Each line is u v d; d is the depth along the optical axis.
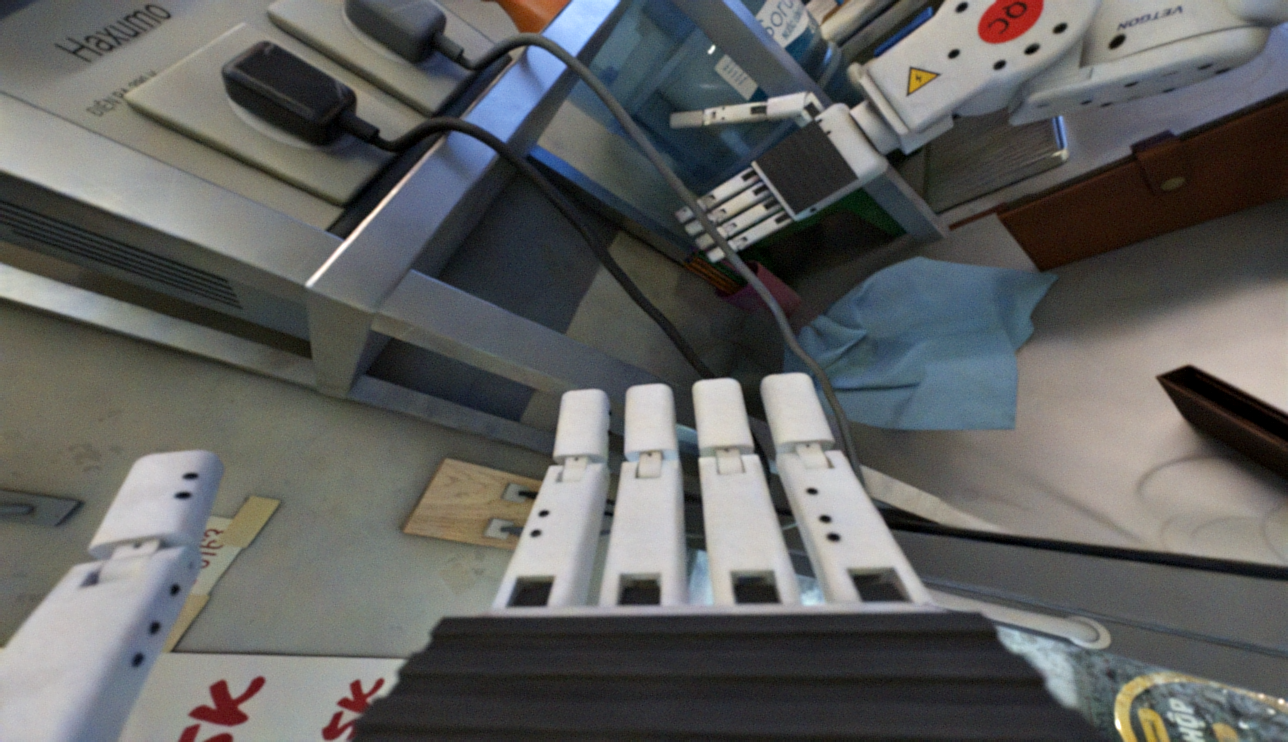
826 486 0.096
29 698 0.057
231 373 0.393
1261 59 0.404
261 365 0.377
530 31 0.356
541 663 0.053
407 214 0.182
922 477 0.428
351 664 0.394
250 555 0.375
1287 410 0.282
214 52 0.197
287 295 0.173
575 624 0.060
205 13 0.206
